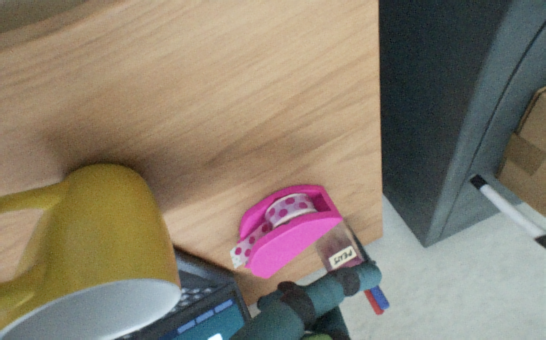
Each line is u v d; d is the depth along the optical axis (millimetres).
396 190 573
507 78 249
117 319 224
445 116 306
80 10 173
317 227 347
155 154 249
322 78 255
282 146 301
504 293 551
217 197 323
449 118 302
